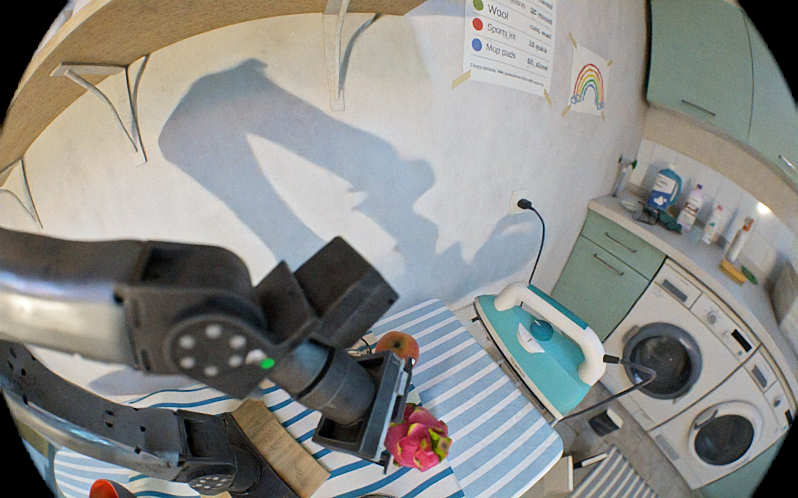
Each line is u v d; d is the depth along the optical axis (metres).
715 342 0.407
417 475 0.230
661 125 0.734
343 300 0.140
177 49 0.161
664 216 0.653
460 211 0.565
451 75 0.362
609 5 0.336
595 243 0.942
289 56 0.248
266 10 0.175
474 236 0.643
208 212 0.314
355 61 0.291
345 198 0.418
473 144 0.470
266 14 0.186
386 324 0.434
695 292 0.505
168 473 0.090
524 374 0.336
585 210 0.917
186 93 0.206
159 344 0.073
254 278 0.419
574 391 0.261
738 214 0.436
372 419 0.163
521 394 0.312
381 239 0.508
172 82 0.185
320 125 0.328
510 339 0.369
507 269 0.840
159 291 0.067
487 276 0.798
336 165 0.377
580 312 1.097
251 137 0.290
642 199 0.952
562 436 0.827
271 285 0.146
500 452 0.245
